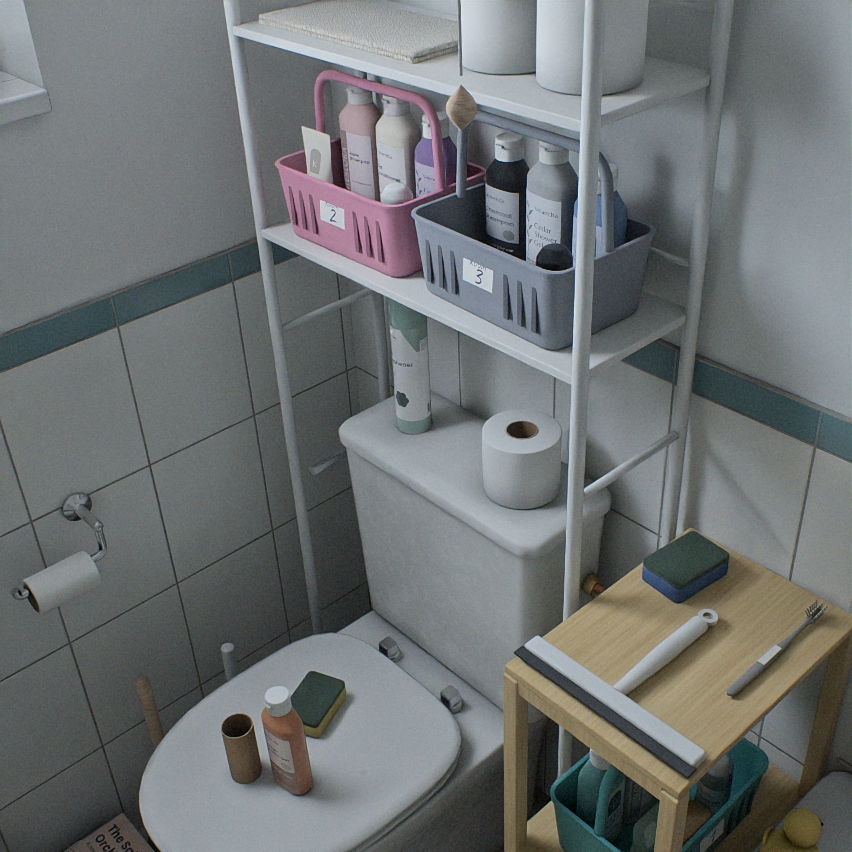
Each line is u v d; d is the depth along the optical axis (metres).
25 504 1.579
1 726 1.709
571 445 1.209
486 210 1.345
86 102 1.413
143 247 1.554
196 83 1.510
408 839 1.575
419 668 1.778
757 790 1.482
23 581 1.565
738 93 1.141
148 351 1.620
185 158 1.544
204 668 1.973
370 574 1.831
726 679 1.218
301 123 1.657
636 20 1.043
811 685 1.404
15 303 1.455
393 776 1.542
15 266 1.434
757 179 1.166
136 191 1.512
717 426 1.343
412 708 1.643
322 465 1.739
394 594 1.795
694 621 1.267
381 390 1.845
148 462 1.702
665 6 1.128
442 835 1.718
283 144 1.650
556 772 1.986
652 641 1.272
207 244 1.627
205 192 1.589
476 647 1.661
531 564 1.461
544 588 1.497
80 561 1.592
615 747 1.148
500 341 1.236
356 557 2.145
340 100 1.663
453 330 1.672
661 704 1.192
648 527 1.518
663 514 1.483
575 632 1.290
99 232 1.498
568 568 1.308
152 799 1.530
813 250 1.150
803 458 1.263
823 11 1.036
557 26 1.046
